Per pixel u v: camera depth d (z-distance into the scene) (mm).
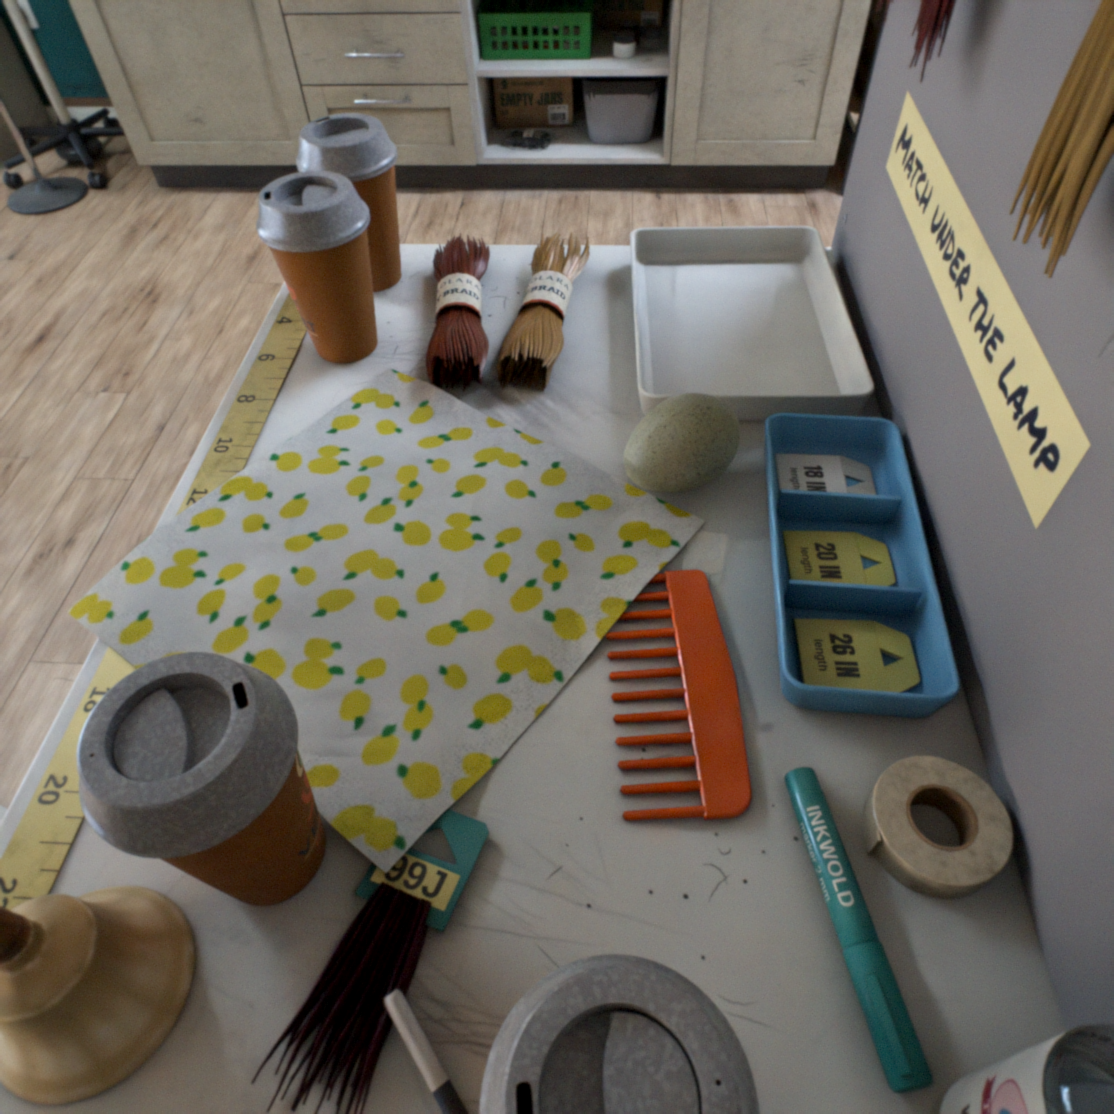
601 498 520
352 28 2251
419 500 518
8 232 2533
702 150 2445
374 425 573
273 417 584
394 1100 313
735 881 364
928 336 484
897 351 536
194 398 1965
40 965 292
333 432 569
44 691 1434
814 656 430
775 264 693
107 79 2393
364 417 579
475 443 556
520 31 2332
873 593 438
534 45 2392
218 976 344
